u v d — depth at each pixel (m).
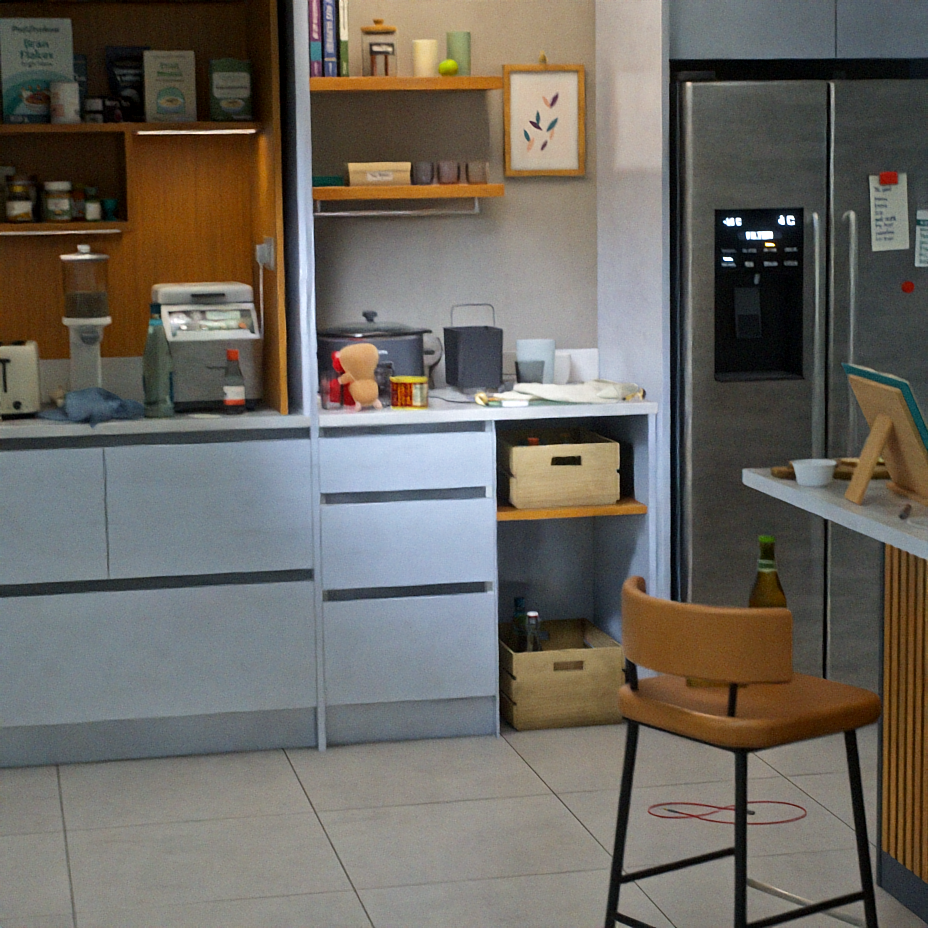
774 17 5.922
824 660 6.088
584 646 6.548
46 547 5.726
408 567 5.932
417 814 5.357
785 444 5.965
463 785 5.601
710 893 4.747
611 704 6.166
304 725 5.991
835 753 5.846
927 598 4.448
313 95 6.314
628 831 5.195
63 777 5.732
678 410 5.976
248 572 5.892
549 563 6.629
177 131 5.925
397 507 5.904
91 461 5.721
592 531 6.644
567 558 6.639
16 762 5.842
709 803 5.410
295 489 5.841
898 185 5.929
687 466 5.926
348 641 5.924
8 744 5.832
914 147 5.931
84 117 5.973
